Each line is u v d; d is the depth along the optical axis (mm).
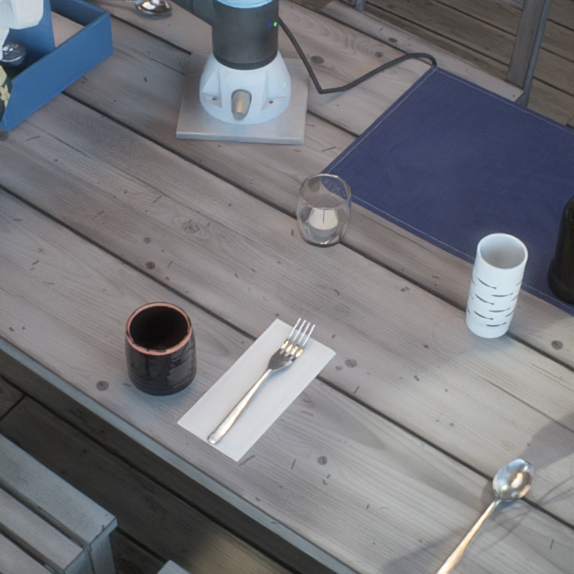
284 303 1543
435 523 1343
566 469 1392
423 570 1306
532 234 1626
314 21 1912
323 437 1414
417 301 1550
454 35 3121
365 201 1658
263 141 1725
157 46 1864
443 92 1807
